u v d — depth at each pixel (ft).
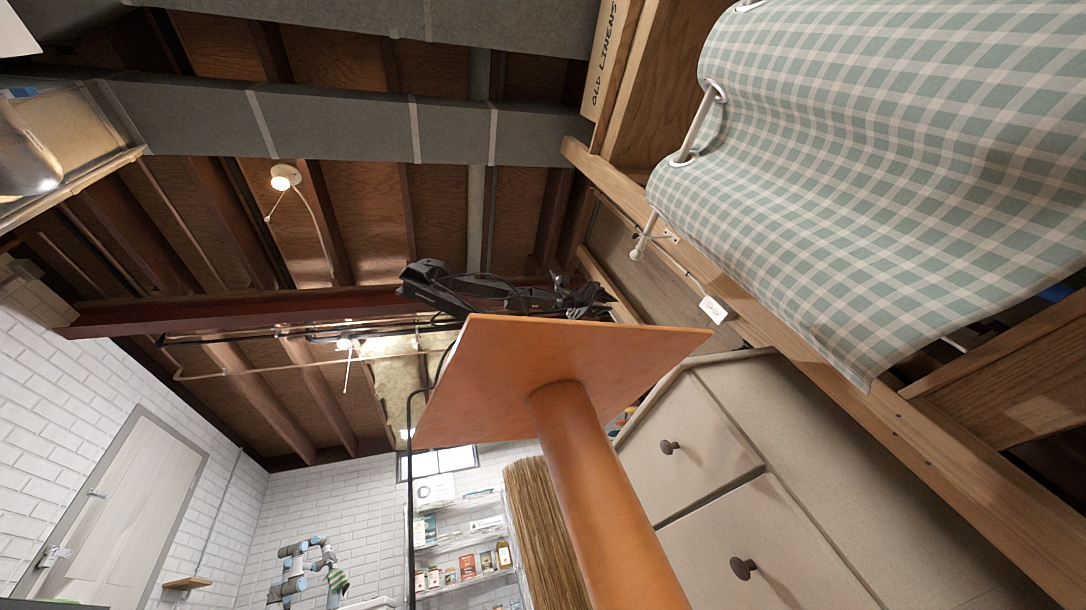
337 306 6.778
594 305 3.279
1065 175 1.029
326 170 5.996
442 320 8.268
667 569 1.375
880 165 1.532
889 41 1.311
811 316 1.676
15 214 2.636
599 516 1.480
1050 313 1.239
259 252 6.520
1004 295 1.230
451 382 1.745
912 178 1.440
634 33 3.526
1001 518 1.394
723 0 3.514
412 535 1.314
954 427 1.549
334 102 4.139
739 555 2.167
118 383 6.474
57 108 3.118
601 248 7.140
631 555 1.368
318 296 6.822
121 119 3.782
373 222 6.910
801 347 2.089
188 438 8.137
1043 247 1.160
